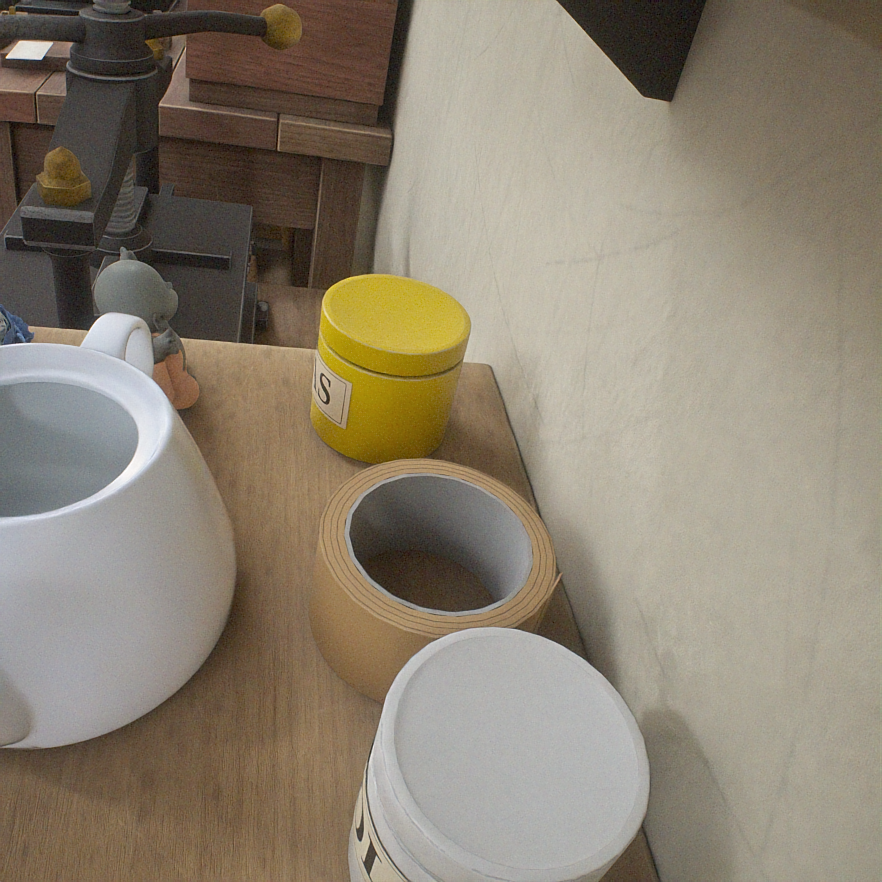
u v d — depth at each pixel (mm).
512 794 219
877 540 201
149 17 685
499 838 209
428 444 447
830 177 226
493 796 218
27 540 240
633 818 219
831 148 226
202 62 987
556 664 257
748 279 264
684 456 296
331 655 329
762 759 240
